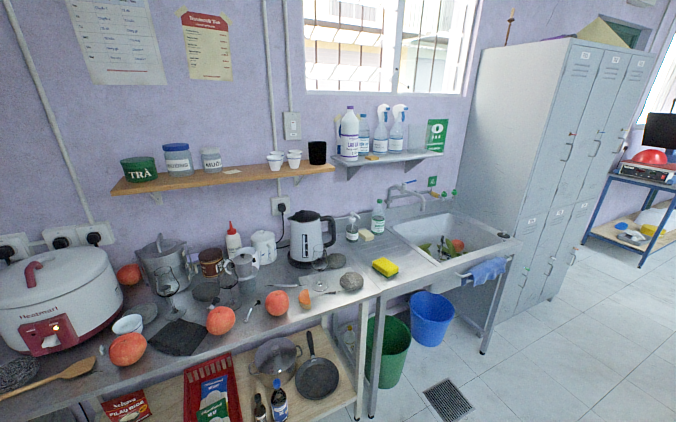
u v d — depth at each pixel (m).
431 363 1.708
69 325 0.758
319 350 1.527
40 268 0.758
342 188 1.458
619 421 1.424
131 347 0.736
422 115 1.520
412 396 1.519
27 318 0.711
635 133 2.822
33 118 0.852
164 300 0.989
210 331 0.827
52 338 0.740
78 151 0.928
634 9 2.044
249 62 1.058
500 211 1.582
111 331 0.859
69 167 0.918
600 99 1.443
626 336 1.932
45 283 0.728
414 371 1.656
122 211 1.048
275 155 1.095
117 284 0.912
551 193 1.572
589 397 1.534
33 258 0.804
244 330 0.873
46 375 0.725
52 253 0.829
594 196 1.853
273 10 1.031
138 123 0.973
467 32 1.512
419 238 1.721
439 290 1.349
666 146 2.614
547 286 2.057
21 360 0.730
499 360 1.737
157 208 1.098
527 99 1.355
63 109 0.875
